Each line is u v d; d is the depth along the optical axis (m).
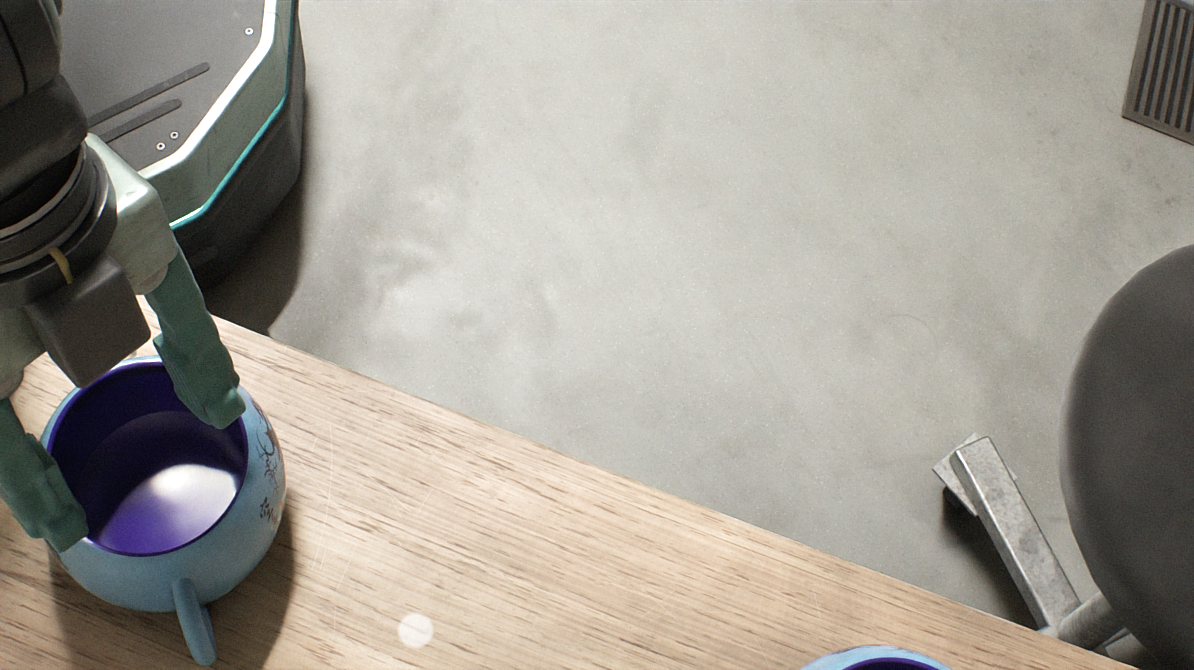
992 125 1.690
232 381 0.615
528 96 1.661
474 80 1.665
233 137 1.365
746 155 1.649
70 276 0.487
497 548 0.690
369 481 0.699
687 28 1.715
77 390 0.639
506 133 1.639
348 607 0.673
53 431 0.630
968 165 1.665
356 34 1.681
